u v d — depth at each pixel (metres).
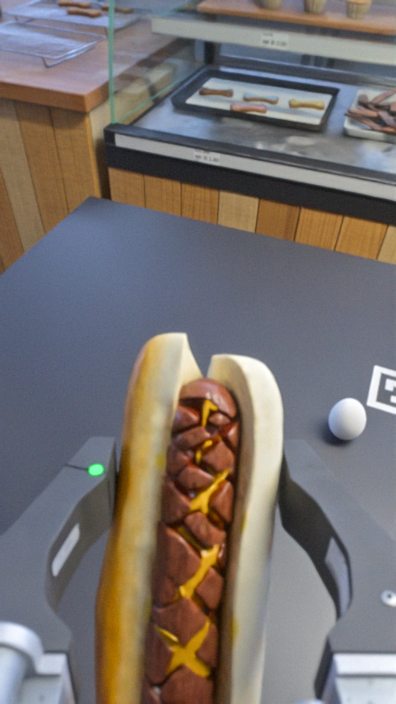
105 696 0.173
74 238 0.891
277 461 0.172
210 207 1.114
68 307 0.755
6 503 0.525
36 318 0.735
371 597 0.127
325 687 0.122
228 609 0.170
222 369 0.185
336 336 0.731
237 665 0.165
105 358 0.682
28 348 0.690
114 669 0.172
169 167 1.076
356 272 0.848
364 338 0.730
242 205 1.082
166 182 1.108
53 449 0.575
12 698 0.099
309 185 0.995
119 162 1.111
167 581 0.165
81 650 0.431
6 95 1.070
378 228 1.010
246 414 0.172
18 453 0.569
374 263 0.869
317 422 0.617
